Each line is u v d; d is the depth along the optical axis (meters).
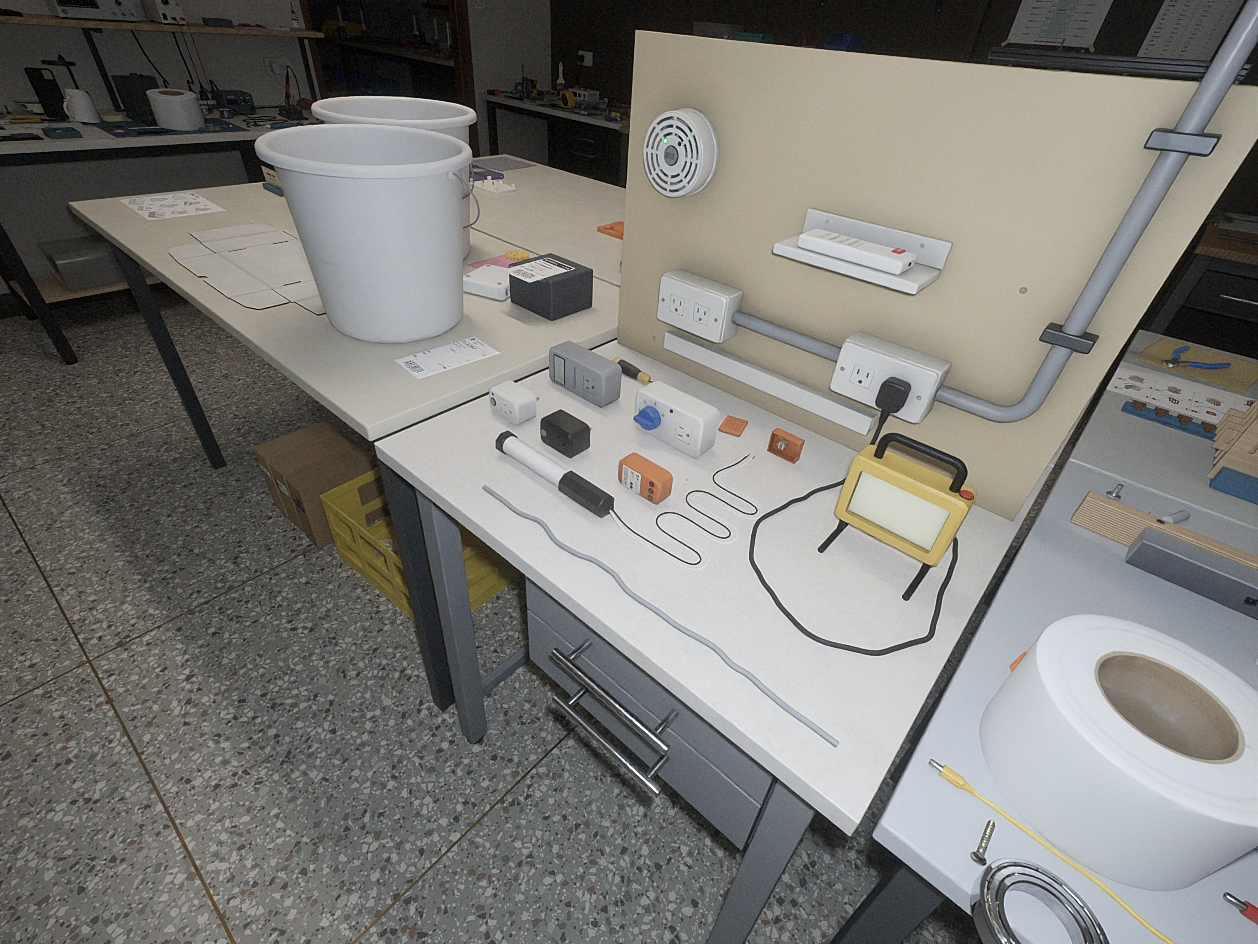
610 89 3.776
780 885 1.103
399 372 0.931
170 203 1.507
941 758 0.493
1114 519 0.712
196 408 1.797
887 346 0.760
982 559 0.711
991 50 1.017
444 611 1.013
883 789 1.253
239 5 2.724
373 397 0.870
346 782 1.196
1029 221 0.629
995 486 0.765
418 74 3.963
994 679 0.557
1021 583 0.657
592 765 1.250
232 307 1.072
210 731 1.262
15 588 1.518
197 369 2.393
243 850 1.097
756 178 0.801
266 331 1.009
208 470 1.915
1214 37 2.129
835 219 0.752
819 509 0.765
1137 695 0.474
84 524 1.701
